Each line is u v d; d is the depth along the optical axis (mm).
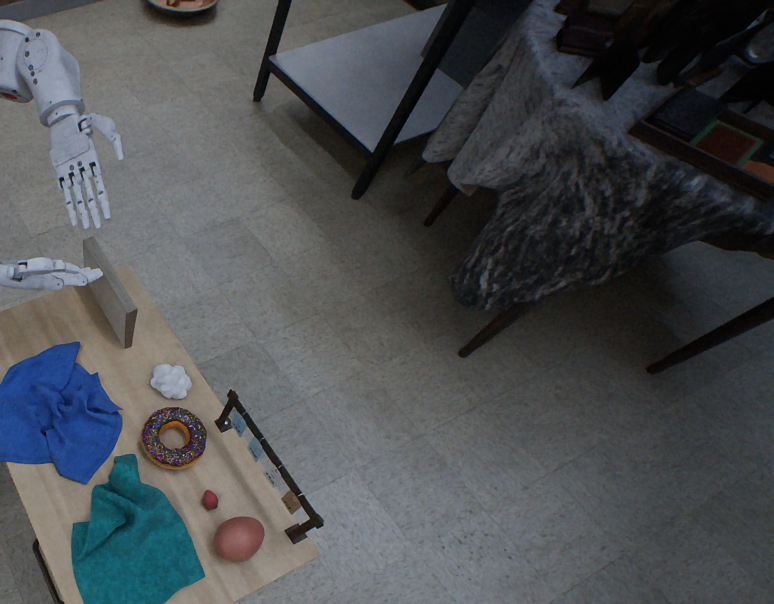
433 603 1532
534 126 1332
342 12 3067
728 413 1820
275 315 2026
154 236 2225
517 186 1466
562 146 1302
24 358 875
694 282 2096
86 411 797
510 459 1742
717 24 1338
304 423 1807
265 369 1911
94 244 853
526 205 1417
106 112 2628
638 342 1961
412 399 1850
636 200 1215
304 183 2376
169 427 814
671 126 1162
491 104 1522
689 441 1770
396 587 1553
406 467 1730
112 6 3109
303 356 1937
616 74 1246
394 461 1740
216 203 2318
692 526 1635
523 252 1445
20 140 2528
